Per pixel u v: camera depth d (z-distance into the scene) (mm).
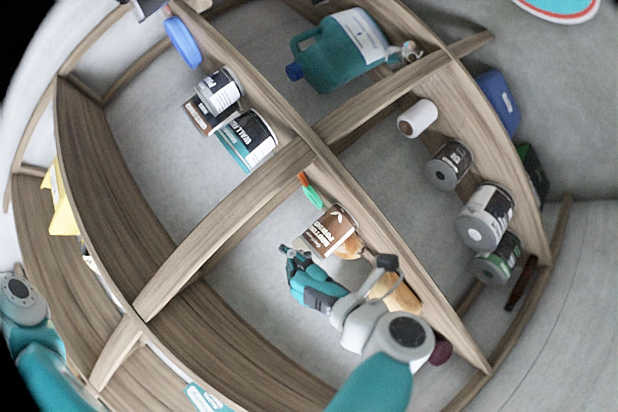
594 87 223
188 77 495
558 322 350
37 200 192
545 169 623
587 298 297
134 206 386
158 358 457
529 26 297
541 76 398
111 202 297
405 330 162
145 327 216
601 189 381
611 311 186
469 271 739
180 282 241
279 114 282
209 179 524
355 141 625
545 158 595
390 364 135
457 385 476
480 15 411
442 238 701
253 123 356
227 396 247
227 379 285
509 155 418
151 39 384
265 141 381
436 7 508
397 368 132
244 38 536
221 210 257
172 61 473
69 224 209
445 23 545
